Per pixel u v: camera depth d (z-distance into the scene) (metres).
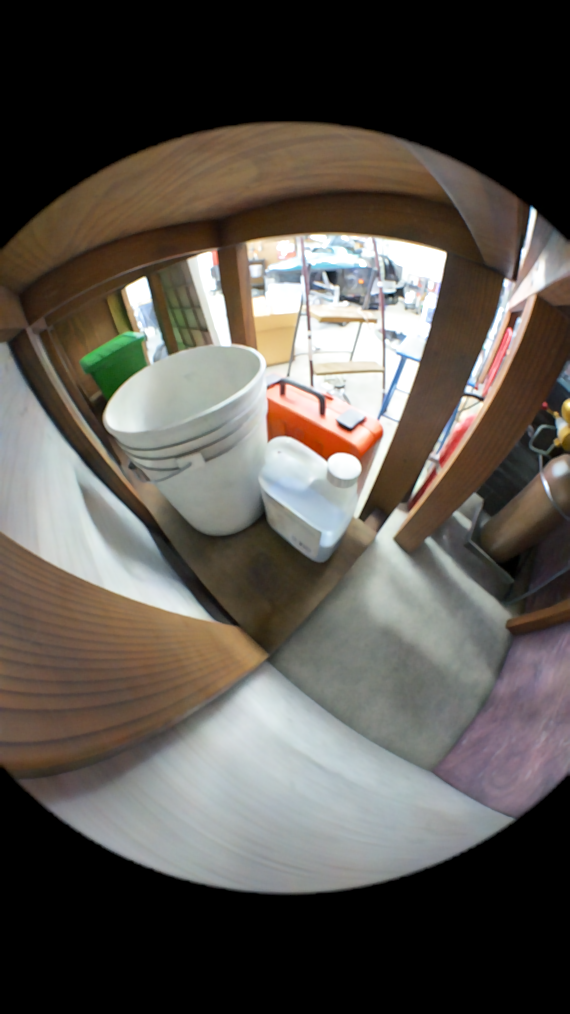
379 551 0.776
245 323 0.495
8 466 0.106
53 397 0.265
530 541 0.455
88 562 0.185
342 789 0.127
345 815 0.075
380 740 0.442
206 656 0.169
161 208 0.099
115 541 0.311
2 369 0.107
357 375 1.411
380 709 0.502
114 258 0.183
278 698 0.349
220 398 0.531
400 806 0.101
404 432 0.419
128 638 0.094
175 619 0.182
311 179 0.078
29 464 0.151
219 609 0.687
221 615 0.654
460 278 0.149
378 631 0.636
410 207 0.092
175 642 0.142
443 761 0.331
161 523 0.609
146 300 2.044
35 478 0.155
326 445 0.523
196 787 0.059
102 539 0.264
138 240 0.182
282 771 0.125
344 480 0.306
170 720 0.065
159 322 0.762
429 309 1.694
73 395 0.638
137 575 0.301
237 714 0.190
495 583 0.671
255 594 0.509
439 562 0.739
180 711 0.076
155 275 0.544
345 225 0.174
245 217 0.221
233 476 0.413
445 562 0.737
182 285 0.639
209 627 0.258
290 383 0.505
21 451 0.139
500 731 0.260
